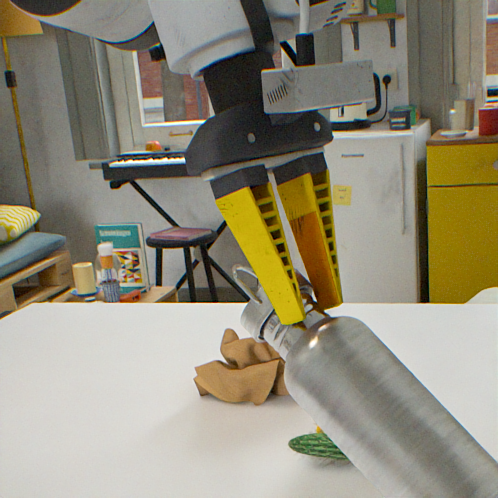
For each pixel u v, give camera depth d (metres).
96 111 4.648
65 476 1.203
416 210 3.964
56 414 1.406
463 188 3.897
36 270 4.235
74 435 1.326
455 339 1.578
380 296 4.112
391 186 3.917
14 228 4.072
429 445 0.663
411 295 4.076
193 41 0.634
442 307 1.753
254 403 1.380
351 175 3.940
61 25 0.683
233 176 0.648
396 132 3.889
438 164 3.884
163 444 1.272
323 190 0.713
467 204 3.918
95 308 1.944
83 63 4.574
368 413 0.671
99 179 4.803
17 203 4.969
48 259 4.367
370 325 1.687
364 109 4.069
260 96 0.655
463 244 3.985
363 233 4.022
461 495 0.656
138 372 1.552
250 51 0.651
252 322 0.708
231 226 0.670
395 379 0.678
